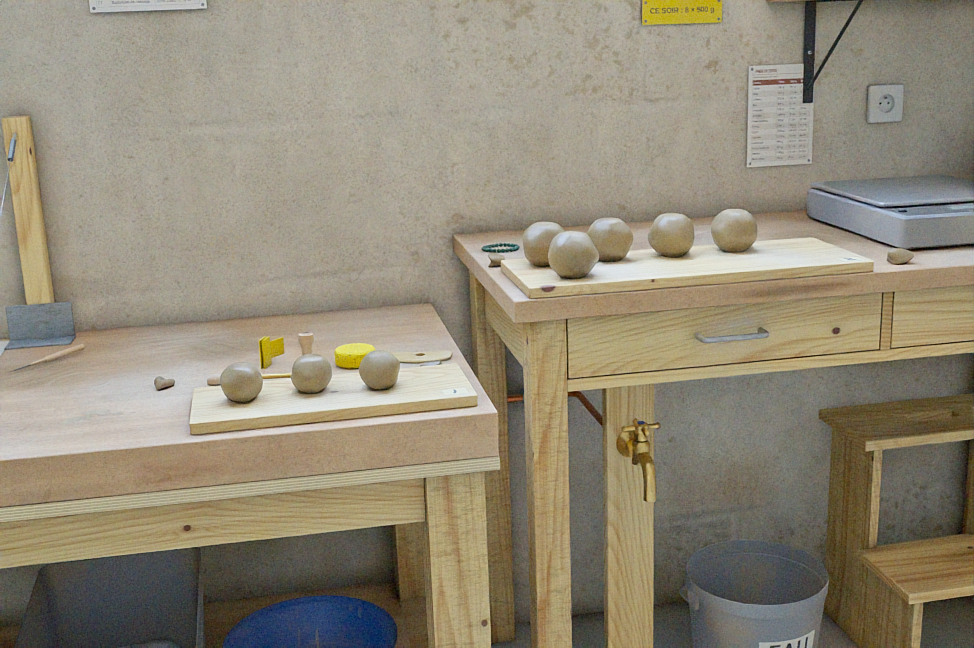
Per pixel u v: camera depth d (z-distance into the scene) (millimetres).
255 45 2151
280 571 2417
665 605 2612
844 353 1913
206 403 1696
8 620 2329
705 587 2339
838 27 2363
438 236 2310
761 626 2109
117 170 2155
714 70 2334
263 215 2231
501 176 2303
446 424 1660
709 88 2341
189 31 2122
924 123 2455
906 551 2310
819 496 2634
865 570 2353
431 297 2337
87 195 2155
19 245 2106
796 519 2636
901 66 2414
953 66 2436
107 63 2106
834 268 1837
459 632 1769
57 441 1610
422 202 2285
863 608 2374
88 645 2142
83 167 2141
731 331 1860
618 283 1771
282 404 1680
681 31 2300
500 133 2281
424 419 1652
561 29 2255
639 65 2302
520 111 2278
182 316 2244
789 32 2345
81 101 2113
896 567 2246
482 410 1679
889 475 2656
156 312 2233
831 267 1835
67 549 1636
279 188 2224
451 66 2230
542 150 2306
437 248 2315
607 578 2120
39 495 1568
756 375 2525
